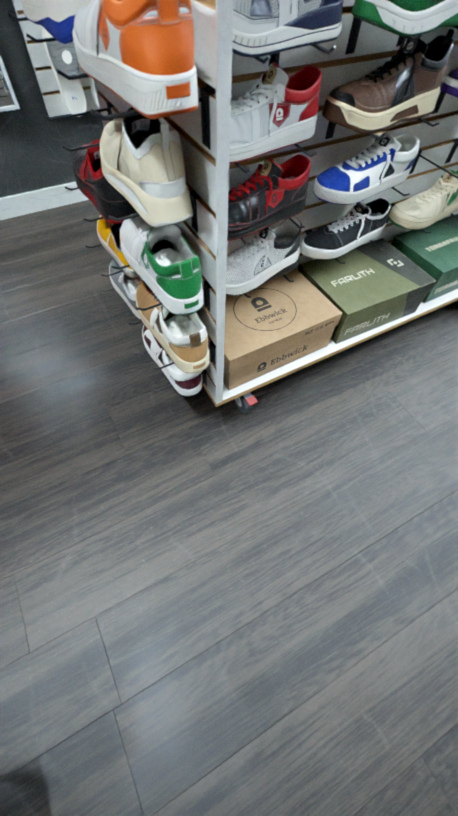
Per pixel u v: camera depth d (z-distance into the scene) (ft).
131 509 3.273
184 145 1.884
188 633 2.766
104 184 2.539
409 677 2.647
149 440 3.657
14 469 3.457
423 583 2.991
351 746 2.436
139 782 2.320
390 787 2.332
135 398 3.931
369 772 2.368
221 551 3.094
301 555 3.090
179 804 2.271
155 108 1.348
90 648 2.701
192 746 2.419
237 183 2.838
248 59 2.249
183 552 3.083
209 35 1.356
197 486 3.404
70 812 2.242
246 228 2.644
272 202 2.650
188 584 2.950
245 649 2.718
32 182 5.576
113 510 3.264
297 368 3.616
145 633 2.760
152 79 1.278
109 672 2.625
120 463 3.514
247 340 3.163
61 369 4.125
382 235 4.216
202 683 2.602
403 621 2.840
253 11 1.743
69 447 3.595
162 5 1.149
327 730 2.477
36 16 2.044
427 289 3.761
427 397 4.021
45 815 2.233
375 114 2.489
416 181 3.811
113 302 4.747
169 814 2.246
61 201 5.927
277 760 2.390
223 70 1.407
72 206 5.979
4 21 4.259
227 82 1.444
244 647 2.725
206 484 3.417
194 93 1.362
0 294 4.784
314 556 3.088
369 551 3.120
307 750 2.420
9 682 2.582
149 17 1.163
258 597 2.909
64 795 2.281
